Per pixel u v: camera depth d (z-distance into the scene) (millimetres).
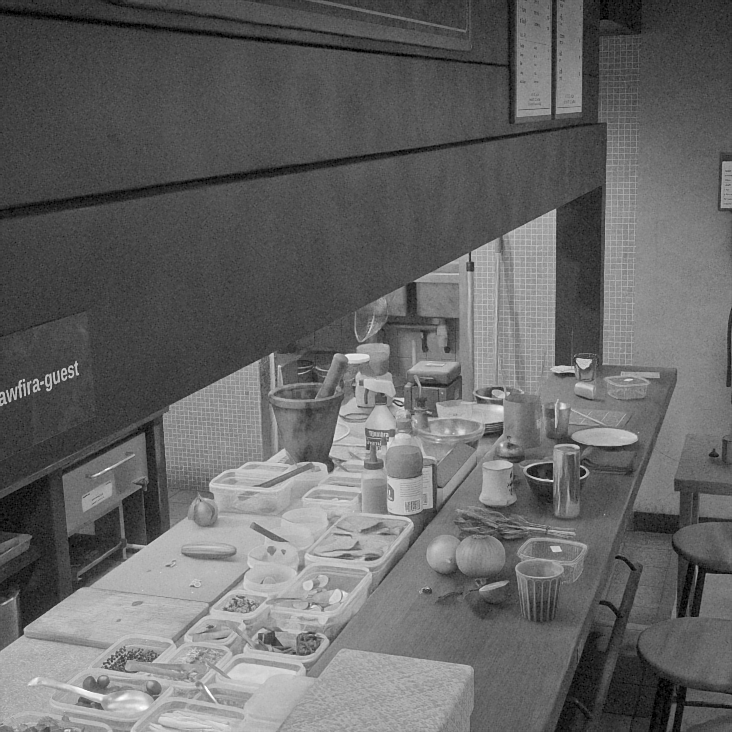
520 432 3030
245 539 2572
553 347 5008
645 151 4704
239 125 1267
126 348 1008
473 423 3177
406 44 1808
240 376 5549
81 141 980
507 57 2501
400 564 2296
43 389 891
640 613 4241
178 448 5753
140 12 1061
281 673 1880
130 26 1049
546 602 2009
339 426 3508
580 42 3329
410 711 1472
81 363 939
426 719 1451
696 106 4602
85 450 4050
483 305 5071
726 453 3555
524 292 4998
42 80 924
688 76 4588
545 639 1958
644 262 4801
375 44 1681
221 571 2397
